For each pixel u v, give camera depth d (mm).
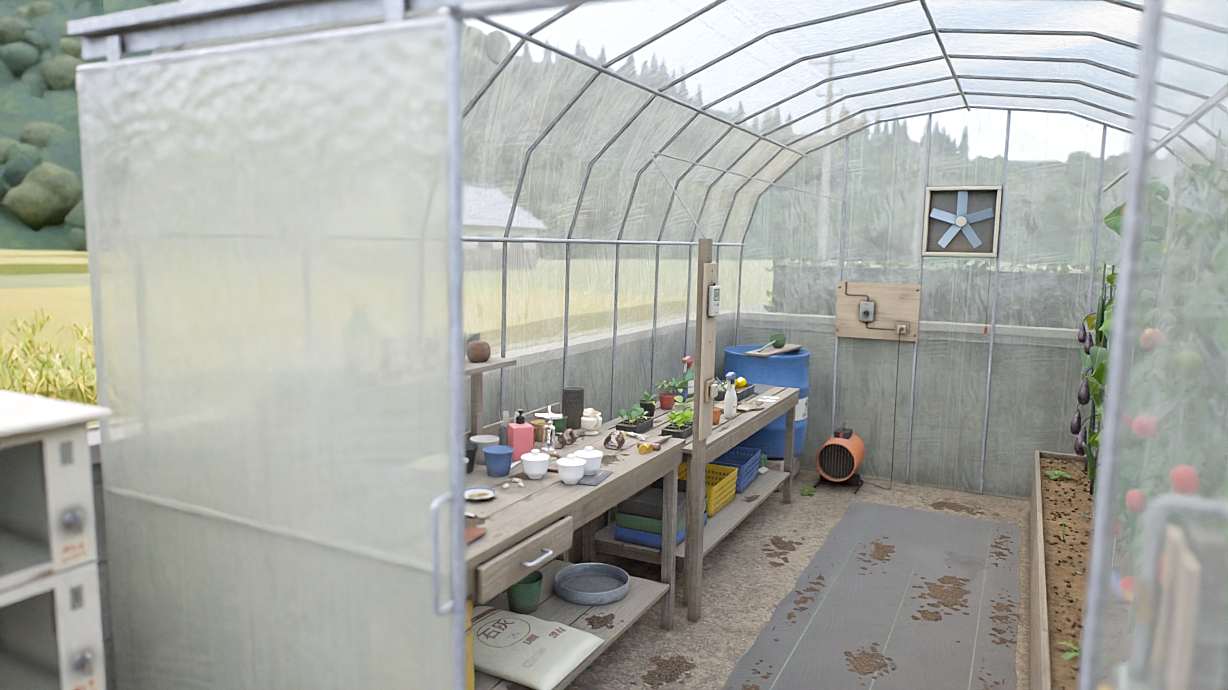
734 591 3758
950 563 4131
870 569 4037
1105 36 3066
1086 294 5227
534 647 2684
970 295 5494
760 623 3443
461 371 1469
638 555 3747
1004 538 4498
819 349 5792
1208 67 2935
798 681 2986
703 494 3412
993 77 4129
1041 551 3251
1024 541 4467
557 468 2814
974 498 5223
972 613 3568
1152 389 2502
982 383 5331
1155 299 2524
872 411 5670
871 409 5672
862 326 5529
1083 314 5263
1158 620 1168
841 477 5326
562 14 2431
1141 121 962
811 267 6073
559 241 3527
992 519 4822
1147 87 956
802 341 5842
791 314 5895
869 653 3197
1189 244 2572
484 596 2073
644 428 3796
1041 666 2356
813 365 5824
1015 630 3415
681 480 4113
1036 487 4131
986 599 3714
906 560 4162
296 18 1497
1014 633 3385
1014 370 5236
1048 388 5159
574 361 3991
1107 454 1015
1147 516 1163
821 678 3010
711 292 3243
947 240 5210
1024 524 4744
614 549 3802
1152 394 2497
